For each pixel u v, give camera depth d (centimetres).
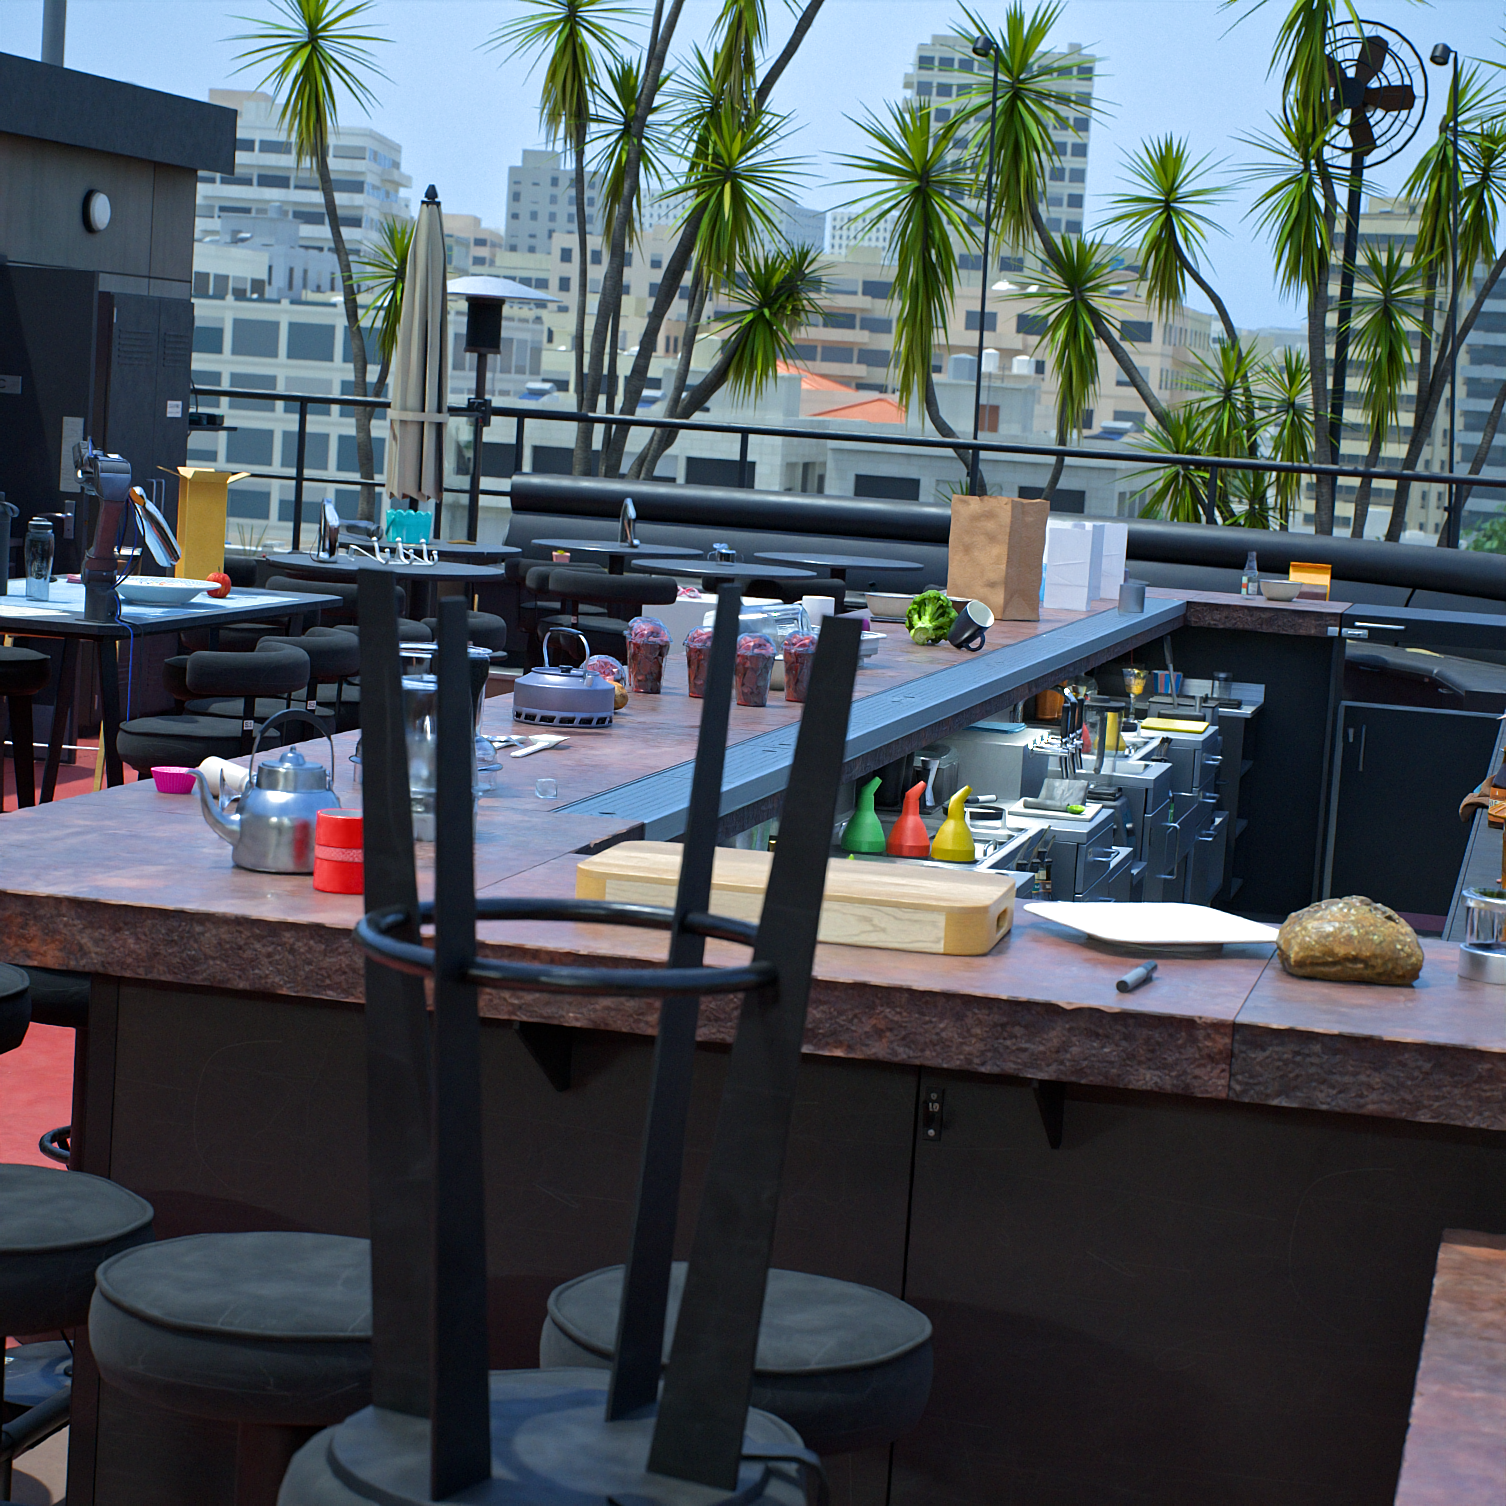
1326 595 1498.7
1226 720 1179.6
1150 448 1814.8
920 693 756.1
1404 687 1500.0
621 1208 420.1
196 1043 431.2
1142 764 984.5
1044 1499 410.9
